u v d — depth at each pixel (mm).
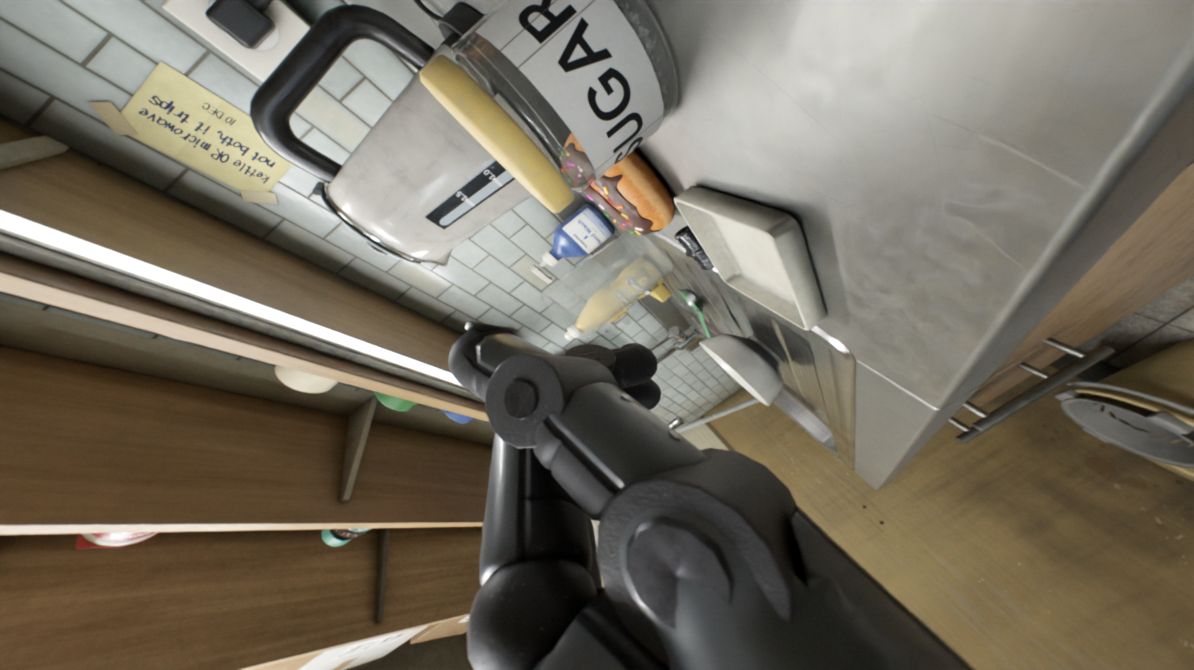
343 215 308
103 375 508
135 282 302
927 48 70
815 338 254
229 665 692
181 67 367
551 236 676
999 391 662
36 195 311
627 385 108
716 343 439
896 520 1109
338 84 422
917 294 132
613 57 121
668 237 367
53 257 272
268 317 369
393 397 579
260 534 881
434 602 1061
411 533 1174
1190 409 726
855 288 162
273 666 775
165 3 318
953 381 161
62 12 320
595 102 128
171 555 745
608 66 122
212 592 748
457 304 693
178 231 397
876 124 90
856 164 105
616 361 105
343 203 307
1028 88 63
